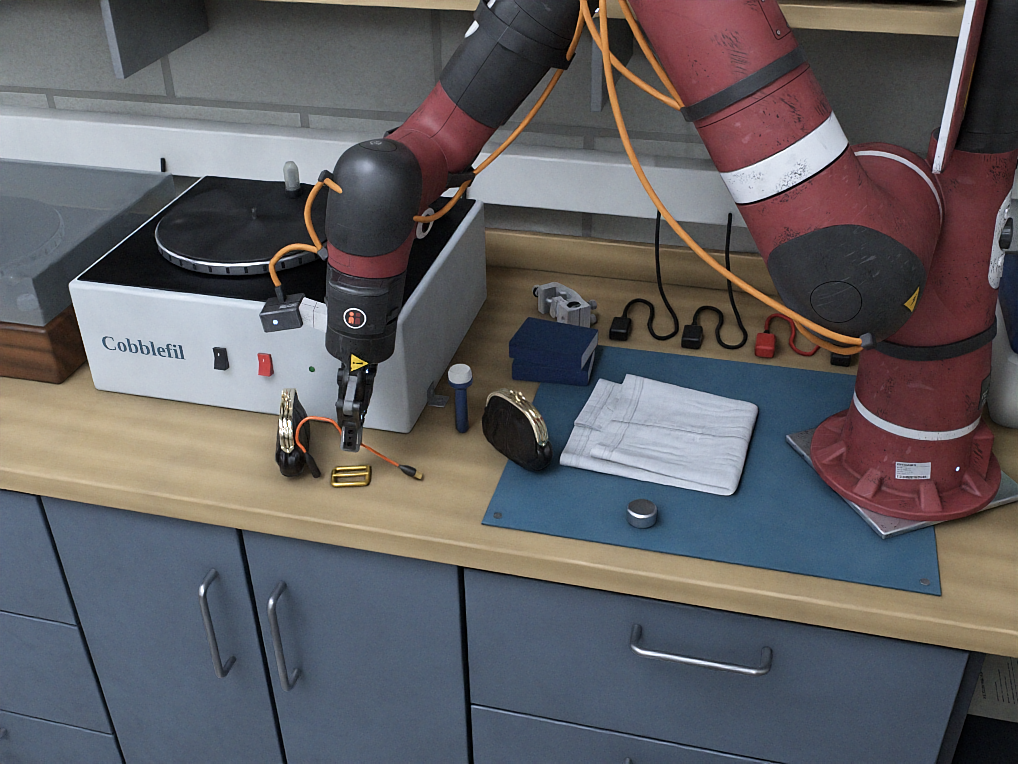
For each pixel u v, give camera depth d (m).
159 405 1.403
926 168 1.047
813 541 1.161
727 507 1.210
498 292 1.646
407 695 1.353
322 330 1.163
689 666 1.204
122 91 1.744
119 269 1.371
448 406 1.391
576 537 1.172
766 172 0.893
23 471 1.291
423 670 1.320
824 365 1.460
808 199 0.895
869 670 1.141
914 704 1.151
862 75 1.445
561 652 1.243
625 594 1.174
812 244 0.910
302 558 1.268
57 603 1.434
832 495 1.225
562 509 1.212
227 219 1.440
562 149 1.593
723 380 1.427
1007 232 1.066
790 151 0.882
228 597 1.339
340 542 1.216
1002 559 1.136
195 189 1.583
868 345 0.945
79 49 1.722
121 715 1.536
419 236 1.127
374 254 1.083
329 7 1.582
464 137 1.166
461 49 1.126
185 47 1.674
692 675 1.210
